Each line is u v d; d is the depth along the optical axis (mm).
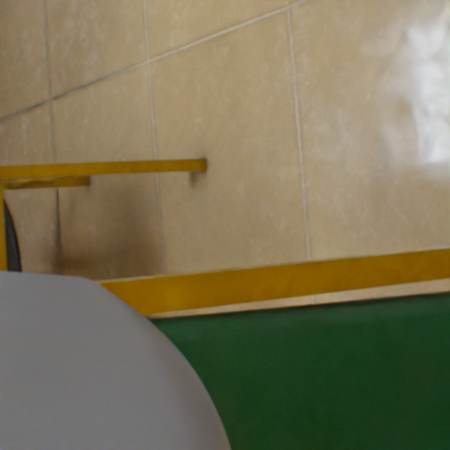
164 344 84
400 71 1548
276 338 676
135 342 82
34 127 2562
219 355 657
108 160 2268
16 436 61
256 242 1853
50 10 2469
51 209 2503
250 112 1851
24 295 97
